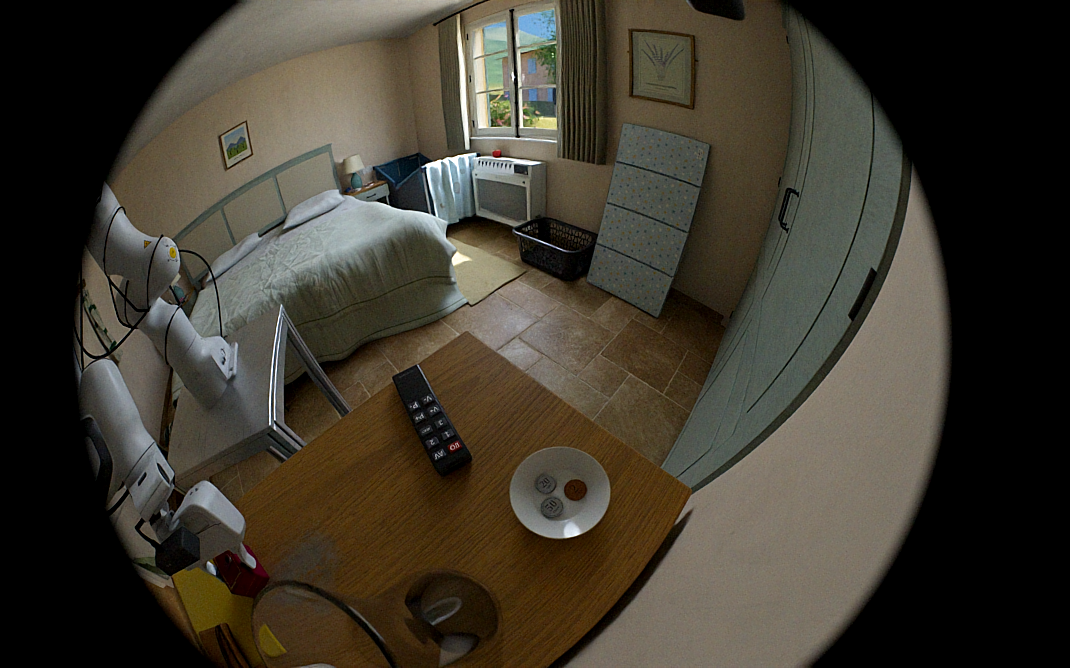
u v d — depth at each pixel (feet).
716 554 0.459
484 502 0.959
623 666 0.310
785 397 0.809
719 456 1.307
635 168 4.707
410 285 5.395
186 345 0.999
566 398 4.417
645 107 3.890
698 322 5.523
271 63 2.962
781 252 1.833
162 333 0.772
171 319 0.848
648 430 3.908
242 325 3.157
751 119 2.502
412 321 5.703
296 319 3.958
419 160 9.947
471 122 7.297
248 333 1.795
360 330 5.080
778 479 0.419
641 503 0.907
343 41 4.158
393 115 8.022
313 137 6.380
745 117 2.569
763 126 2.405
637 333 5.347
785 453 0.454
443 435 1.081
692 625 0.286
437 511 0.931
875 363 0.190
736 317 3.897
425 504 0.948
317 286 3.967
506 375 1.377
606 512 0.901
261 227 6.584
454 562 0.791
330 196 6.739
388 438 1.148
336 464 1.042
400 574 0.740
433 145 9.036
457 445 1.050
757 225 3.687
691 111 3.294
